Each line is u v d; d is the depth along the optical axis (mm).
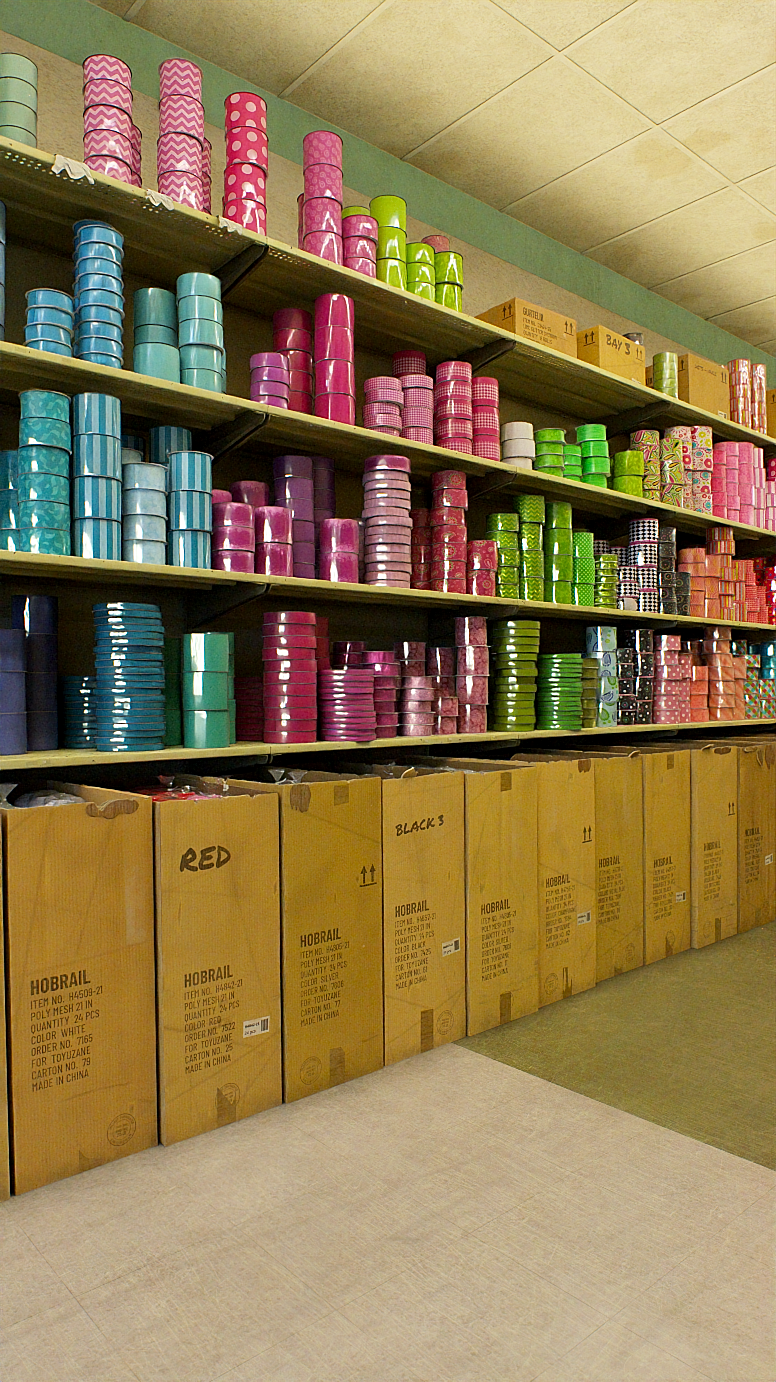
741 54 3021
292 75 3127
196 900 1958
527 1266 1495
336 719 2704
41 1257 1523
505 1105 2097
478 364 3311
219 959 1996
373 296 2890
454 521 3092
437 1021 2453
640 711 3853
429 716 2981
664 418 4206
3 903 1734
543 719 3435
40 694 2354
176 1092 1928
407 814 2375
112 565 2198
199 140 2380
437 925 2447
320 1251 1542
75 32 2732
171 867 1922
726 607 4297
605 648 3655
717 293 4900
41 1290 1435
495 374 3614
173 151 2344
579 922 2889
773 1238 1558
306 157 2693
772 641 4733
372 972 2290
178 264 2618
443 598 2959
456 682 3198
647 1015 2674
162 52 2929
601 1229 1597
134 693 2290
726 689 4298
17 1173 1718
